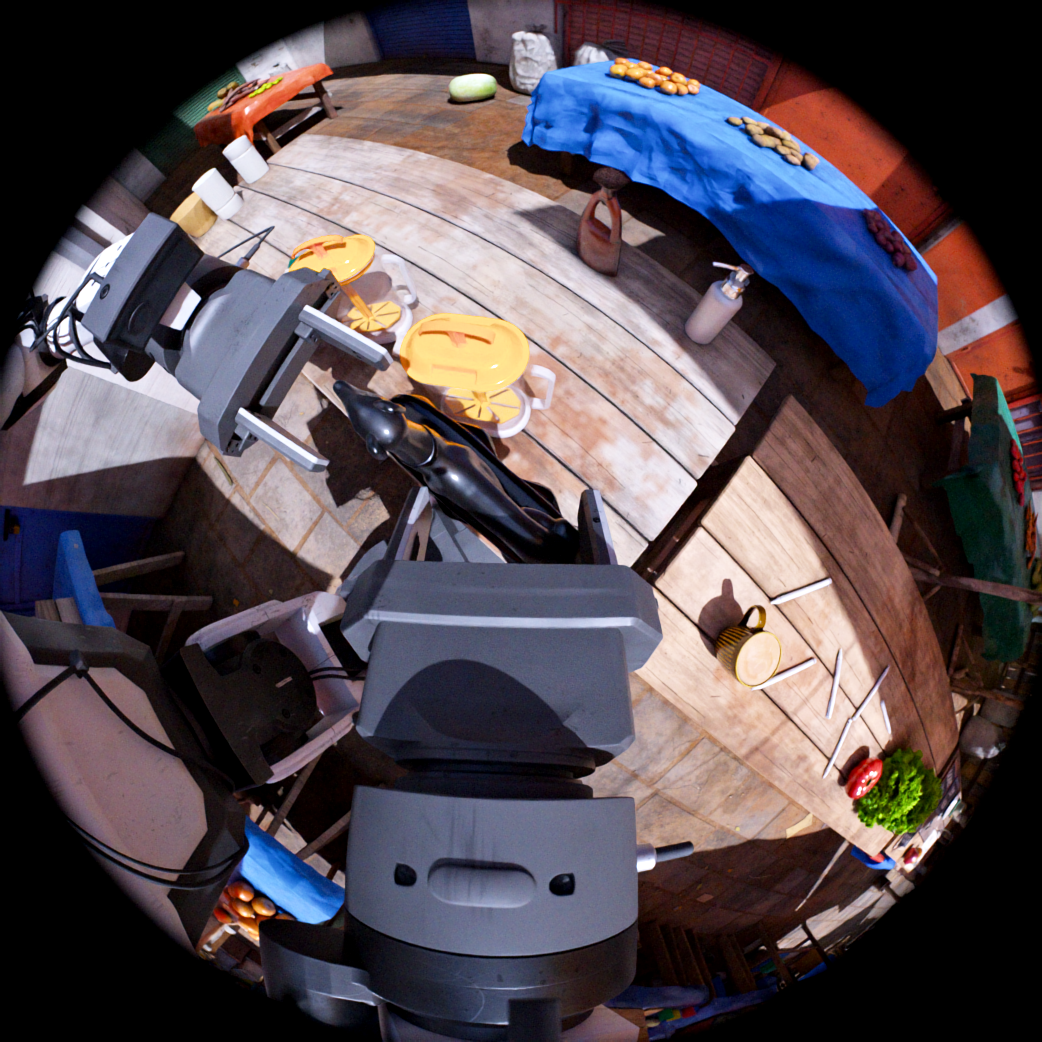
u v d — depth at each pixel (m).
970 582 0.630
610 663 0.110
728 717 0.513
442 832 0.062
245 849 0.146
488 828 0.063
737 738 0.510
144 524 1.286
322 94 1.123
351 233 0.538
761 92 0.695
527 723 0.096
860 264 0.651
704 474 0.931
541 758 0.087
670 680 0.520
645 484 0.501
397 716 0.097
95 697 0.095
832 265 0.761
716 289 0.389
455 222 0.530
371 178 0.545
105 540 1.040
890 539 0.506
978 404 0.713
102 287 0.066
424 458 0.166
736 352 0.502
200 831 0.112
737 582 0.520
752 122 0.602
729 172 0.736
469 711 0.099
